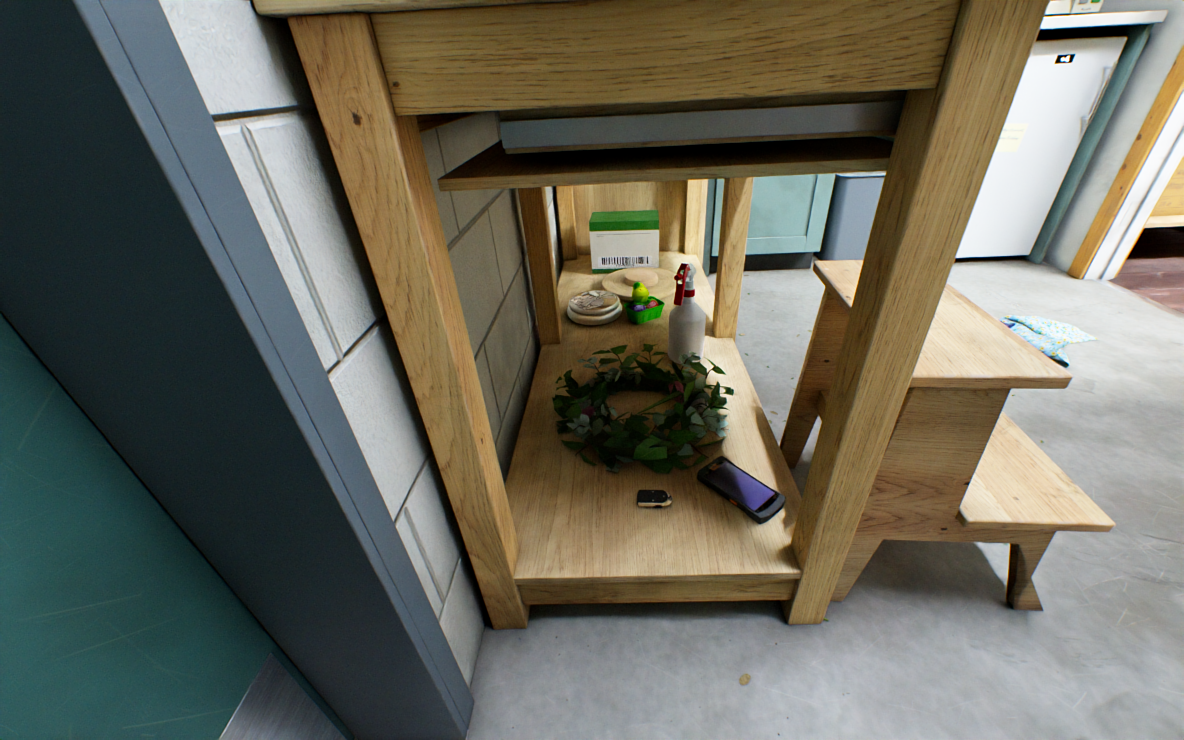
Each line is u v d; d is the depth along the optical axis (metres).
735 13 0.362
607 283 1.673
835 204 2.067
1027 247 2.111
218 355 0.331
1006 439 0.821
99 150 0.259
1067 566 0.887
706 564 0.758
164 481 0.401
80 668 0.355
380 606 0.503
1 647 0.311
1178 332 1.574
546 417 1.099
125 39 0.245
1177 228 2.408
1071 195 1.955
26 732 0.322
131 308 0.312
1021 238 2.089
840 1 0.358
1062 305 1.774
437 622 0.611
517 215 1.220
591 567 0.763
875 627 0.809
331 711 0.644
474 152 0.874
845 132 0.464
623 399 1.145
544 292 1.303
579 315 1.472
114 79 0.241
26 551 0.325
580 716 0.717
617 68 0.382
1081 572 0.876
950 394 0.593
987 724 0.685
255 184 0.345
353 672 0.583
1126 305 1.751
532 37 0.372
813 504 0.682
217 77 0.316
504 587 0.763
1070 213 2.004
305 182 0.401
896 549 0.934
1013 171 1.938
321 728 0.621
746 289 2.030
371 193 0.428
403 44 0.375
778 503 0.834
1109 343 1.536
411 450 0.580
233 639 0.491
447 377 0.538
